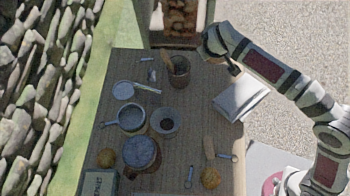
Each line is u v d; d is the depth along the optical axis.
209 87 1.156
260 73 0.527
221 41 0.546
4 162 1.403
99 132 1.085
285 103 1.946
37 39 1.615
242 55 0.537
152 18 2.185
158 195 0.951
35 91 1.640
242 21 2.294
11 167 1.465
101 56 2.183
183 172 1.002
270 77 0.518
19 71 1.513
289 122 1.881
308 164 1.050
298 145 1.809
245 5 2.370
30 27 1.593
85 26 2.185
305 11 2.310
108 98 1.151
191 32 2.054
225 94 1.070
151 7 2.150
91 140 1.072
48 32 1.737
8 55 1.427
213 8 1.641
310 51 2.132
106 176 0.947
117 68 1.217
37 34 1.620
